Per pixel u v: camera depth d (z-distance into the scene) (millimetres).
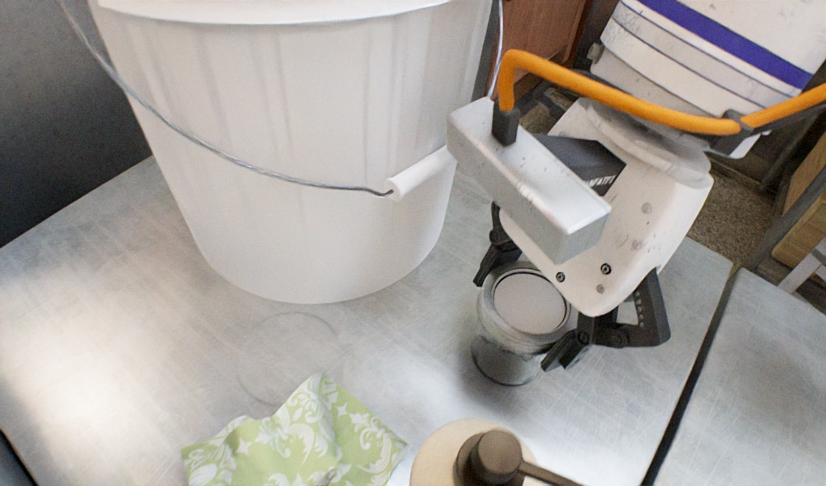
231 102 266
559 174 207
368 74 267
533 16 1563
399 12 233
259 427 306
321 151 298
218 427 362
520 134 223
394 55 265
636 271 262
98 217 485
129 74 283
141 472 335
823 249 799
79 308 416
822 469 365
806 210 1171
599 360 421
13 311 407
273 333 416
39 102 521
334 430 360
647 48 209
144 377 381
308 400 333
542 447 370
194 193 349
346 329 424
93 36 534
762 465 367
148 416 362
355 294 439
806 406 402
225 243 386
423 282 462
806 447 377
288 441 319
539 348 333
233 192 328
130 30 247
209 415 367
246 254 387
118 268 447
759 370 424
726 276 494
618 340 291
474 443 215
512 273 366
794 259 1339
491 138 223
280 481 287
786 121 192
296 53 244
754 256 1337
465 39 300
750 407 400
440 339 424
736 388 411
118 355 391
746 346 440
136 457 341
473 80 361
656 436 380
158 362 391
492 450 193
